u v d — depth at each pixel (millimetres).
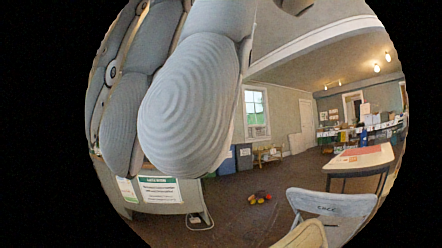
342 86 5415
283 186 2286
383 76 3300
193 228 1031
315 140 6515
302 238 199
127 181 768
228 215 1426
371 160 540
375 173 444
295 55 2592
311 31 2070
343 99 5658
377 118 2667
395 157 1111
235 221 1279
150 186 921
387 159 382
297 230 208
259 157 3841
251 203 1724
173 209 991
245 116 4362
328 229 415
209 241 830
